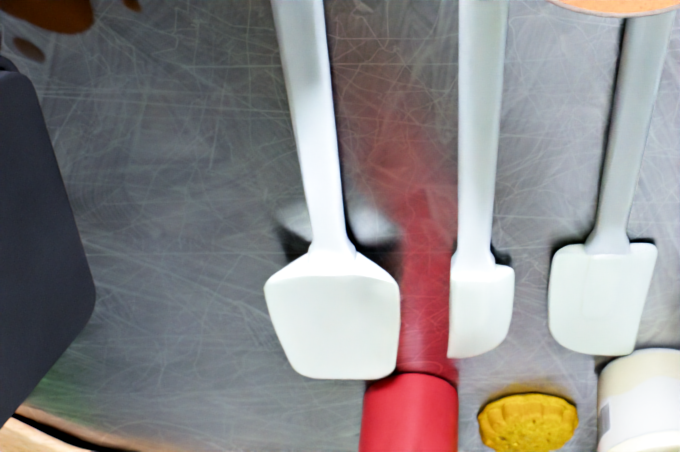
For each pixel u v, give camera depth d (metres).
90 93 0.348
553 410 0.514
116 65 0.339
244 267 0.423
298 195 0.393
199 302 0.439
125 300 0.434
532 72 0.356
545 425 0.515
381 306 0.424
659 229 0.426
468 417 0.529
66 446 0.509
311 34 0.327
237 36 0.334
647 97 0.359
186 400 0.496
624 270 0.431
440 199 0.401
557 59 0.352
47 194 0.085
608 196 0.395
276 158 0.378
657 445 0.441
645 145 0.379
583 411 0.533
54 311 0.088
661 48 0.342
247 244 0.413
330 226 0.394
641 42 0.341
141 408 0.498
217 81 0.348
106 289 0.427
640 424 0.455
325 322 0.435
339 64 0.346
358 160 0.382
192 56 0.339
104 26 0.327
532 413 0.510
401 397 0.480
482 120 0.360
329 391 0.500
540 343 0.483
